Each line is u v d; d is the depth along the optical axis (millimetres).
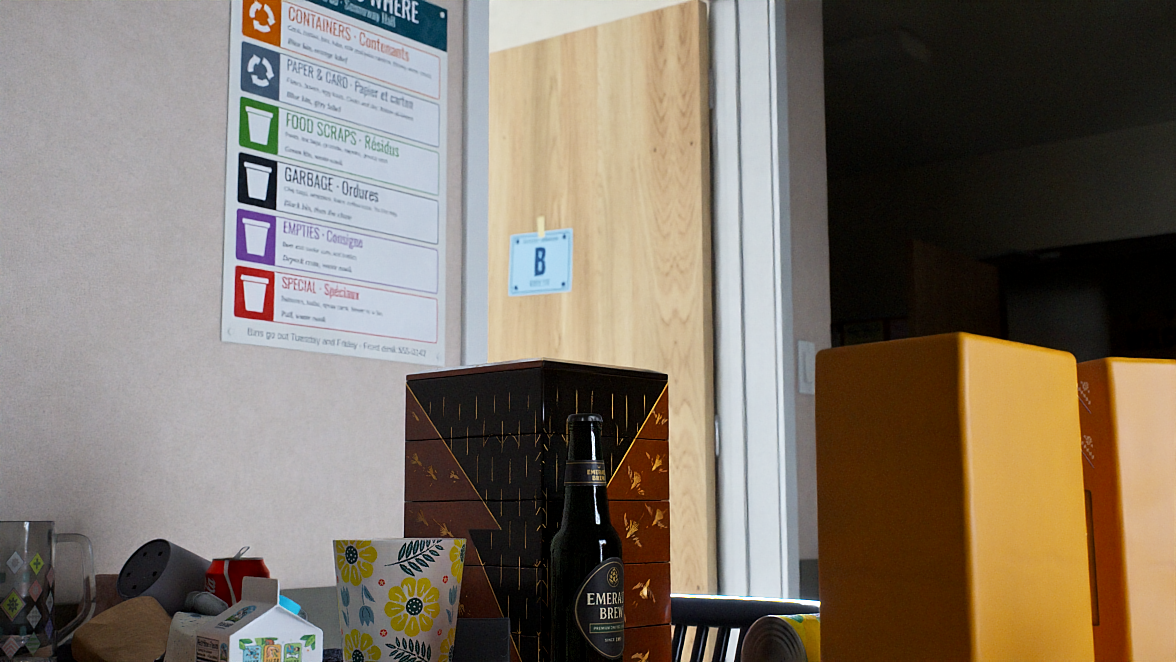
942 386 721
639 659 1180
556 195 3304
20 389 1602
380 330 2048
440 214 2171
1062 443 762
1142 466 832
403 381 2081
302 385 1928
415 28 2163
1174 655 820
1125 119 6110
